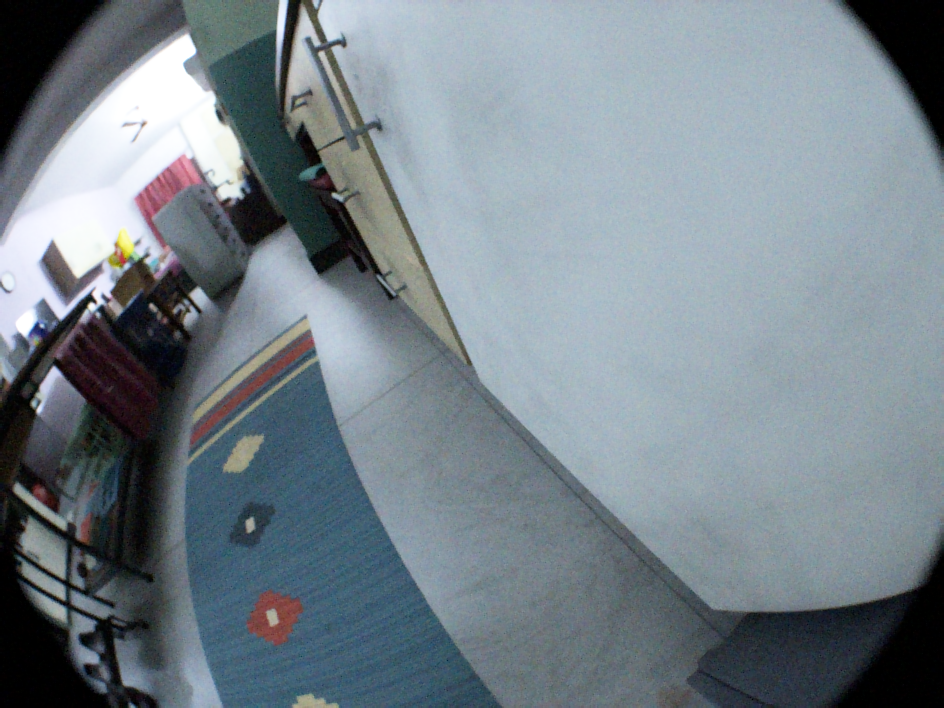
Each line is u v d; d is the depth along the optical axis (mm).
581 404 254
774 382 81
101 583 287
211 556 499
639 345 147
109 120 1206
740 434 108
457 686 276
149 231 3977
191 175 3983
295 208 1136
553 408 322
